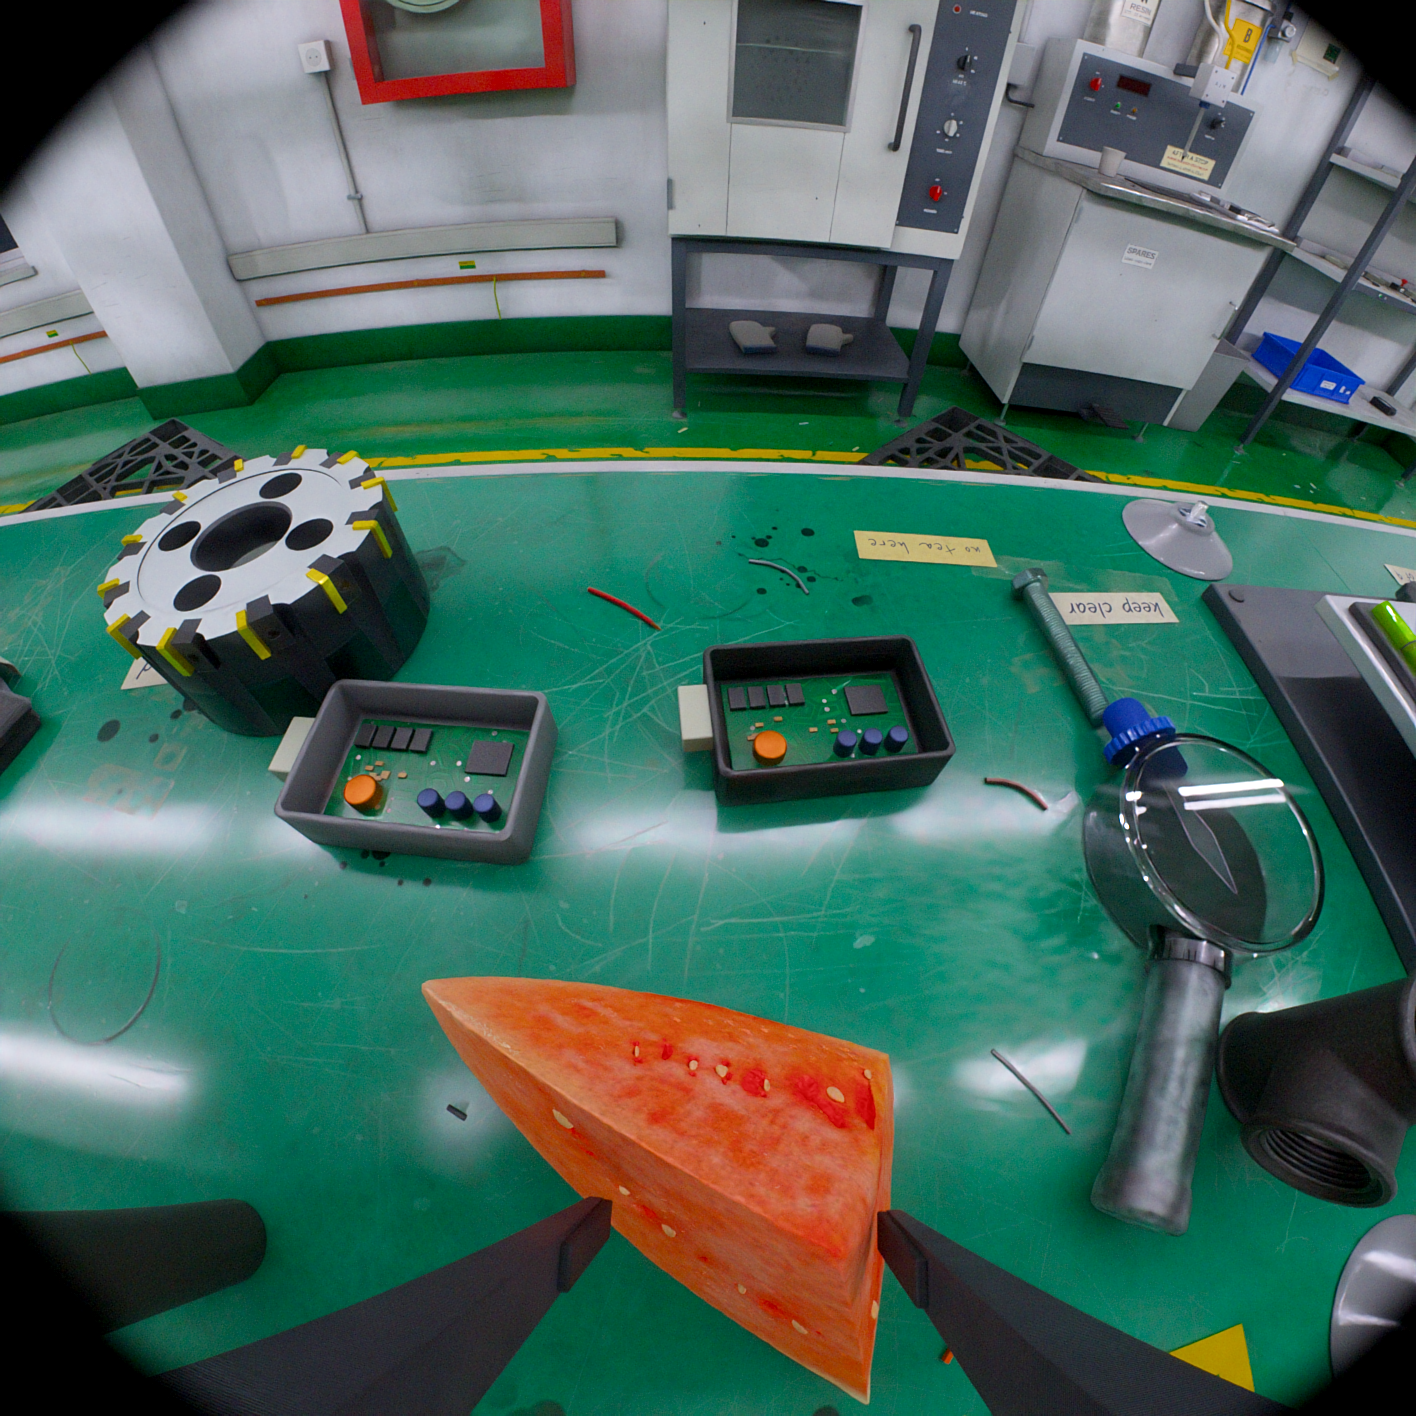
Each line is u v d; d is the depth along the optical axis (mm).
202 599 198
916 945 195
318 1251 129
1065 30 1282
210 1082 150
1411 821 218
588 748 231
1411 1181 143
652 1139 93
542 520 309
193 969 169
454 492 321
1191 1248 139
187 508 214
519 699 214
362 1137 149
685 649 263
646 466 342
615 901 197
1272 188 1593
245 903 184
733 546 305
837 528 319
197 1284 100
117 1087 143
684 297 1537
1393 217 1296
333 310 1877
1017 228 1663
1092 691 250
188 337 1629
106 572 274
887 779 218
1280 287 1903
